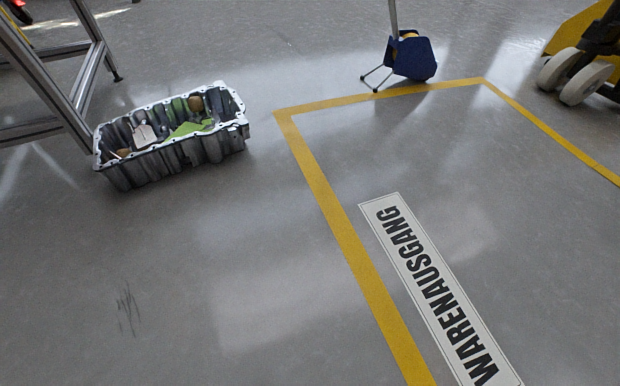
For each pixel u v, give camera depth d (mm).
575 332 490
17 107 978
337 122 883
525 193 718
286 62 1138
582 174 771
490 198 705
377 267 588
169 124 832
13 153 807
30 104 990
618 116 983
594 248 609
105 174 643
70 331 486
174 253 601
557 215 672
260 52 1203
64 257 584
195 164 752
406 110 937
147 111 751
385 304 539
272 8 1626
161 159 694
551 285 552
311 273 580
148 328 500
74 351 465
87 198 692
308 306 538
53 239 612
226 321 516
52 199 689
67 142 838
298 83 1029
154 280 561
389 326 512
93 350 468
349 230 643
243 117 715
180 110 819
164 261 589
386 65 1022
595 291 542
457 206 688
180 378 449
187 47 1265
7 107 978
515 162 795
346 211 676
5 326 487
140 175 693
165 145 654
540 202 699
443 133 866
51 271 562
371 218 663
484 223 656
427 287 559
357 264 592
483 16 1720
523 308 523
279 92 989
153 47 1287
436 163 781
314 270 584
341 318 524
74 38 1425
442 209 681
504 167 780
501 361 463
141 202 686
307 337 502
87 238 617
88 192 705
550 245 615
